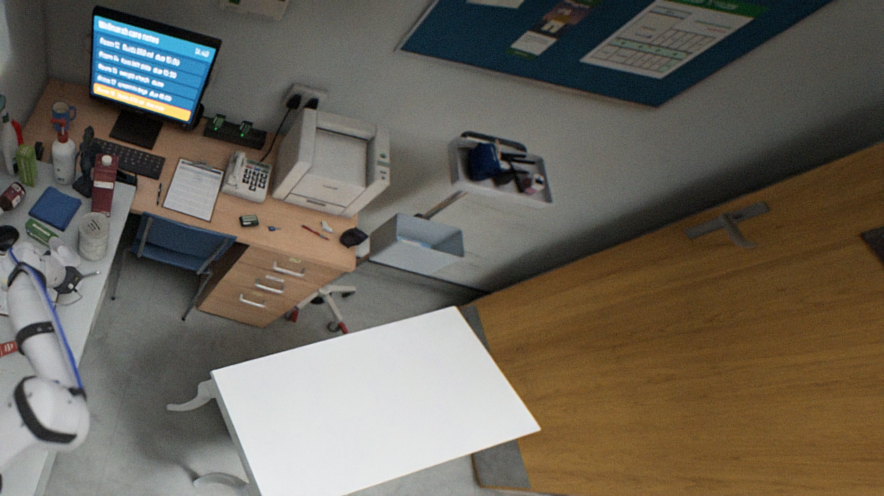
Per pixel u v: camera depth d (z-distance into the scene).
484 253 1.826
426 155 1.484
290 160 1.332
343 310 2.098
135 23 1.177
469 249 1.832
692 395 1.179
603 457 1.360
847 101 1.013
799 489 0.986
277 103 1.477
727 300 1.137
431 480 1.769
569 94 1.178
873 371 0.913
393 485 1.754
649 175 1.313
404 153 1.503
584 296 1.471
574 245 1.642
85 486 1.706
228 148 1.527
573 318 1.496
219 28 1.304
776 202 1.076
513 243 1.726
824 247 0.995
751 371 1.080
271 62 1.351
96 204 1.123
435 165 1.509
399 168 1.566
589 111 1.201
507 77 1.175
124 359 1.944
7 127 1.074
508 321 1.729
